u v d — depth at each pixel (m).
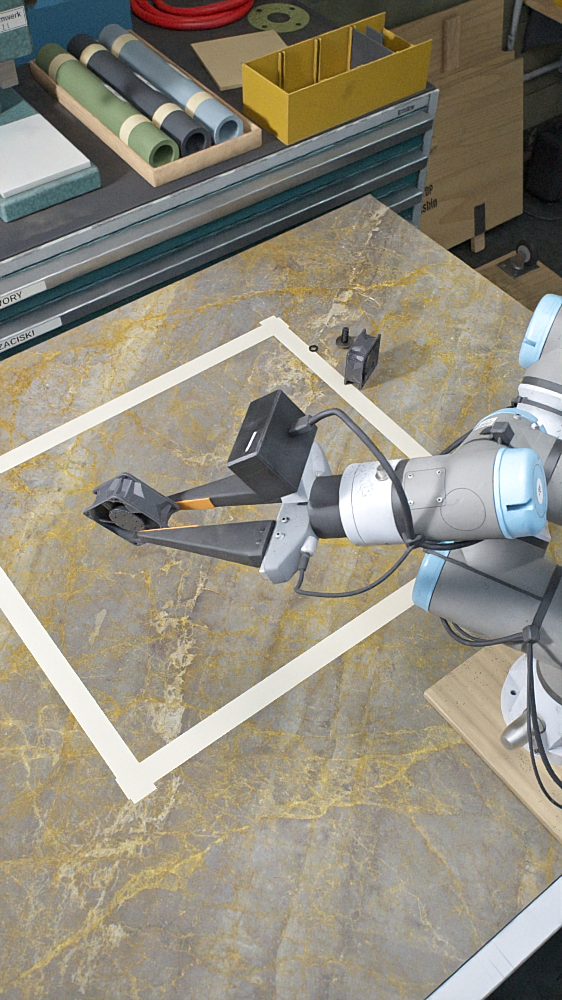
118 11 1.701
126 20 1.721
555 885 0.905
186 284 1.439
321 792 0.954
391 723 1.002
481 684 1.020
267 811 0.941
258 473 0.675
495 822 0.938
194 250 1.517
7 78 1.320
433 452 1.238
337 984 0.846
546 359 0.881
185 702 1.013
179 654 1.048
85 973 0.848
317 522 0.719
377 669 1.041
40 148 1.424
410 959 0.860
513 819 0.940
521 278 2.784
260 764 0.971
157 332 1.372
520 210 2.915
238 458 0.671
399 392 1.305
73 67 1.548
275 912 0.883
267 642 1.059
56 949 0.860
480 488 0.651
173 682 1.027
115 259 1.413
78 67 1.548
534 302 2.718
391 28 2.462
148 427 1.257
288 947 0.864
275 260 1.479
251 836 0.926
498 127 2.710
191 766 0.969
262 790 0.954
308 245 1.503
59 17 1.647
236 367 1.330
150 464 1.217
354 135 1.595
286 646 1.057
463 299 1.429
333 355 1.348
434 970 0.854
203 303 1.413
